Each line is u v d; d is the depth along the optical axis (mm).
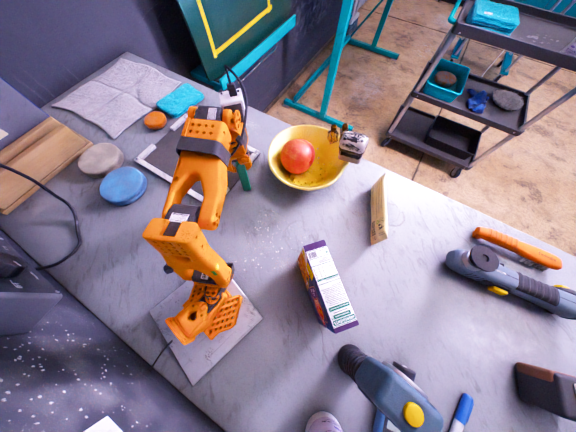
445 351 372
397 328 387
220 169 233
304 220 474
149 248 447
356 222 473
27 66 569
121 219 475
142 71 687
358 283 419
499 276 379
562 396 293
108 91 647
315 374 358
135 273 426
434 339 379
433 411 194
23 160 458
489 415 335
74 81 669
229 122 251
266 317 394
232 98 307
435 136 1586
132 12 709
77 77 670
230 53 971
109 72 685
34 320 269
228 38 921
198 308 325
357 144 396
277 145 489
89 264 433
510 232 464
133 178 492
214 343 367
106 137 575
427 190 508
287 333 383
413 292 412
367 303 404
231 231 463
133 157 547
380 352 371
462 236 460
